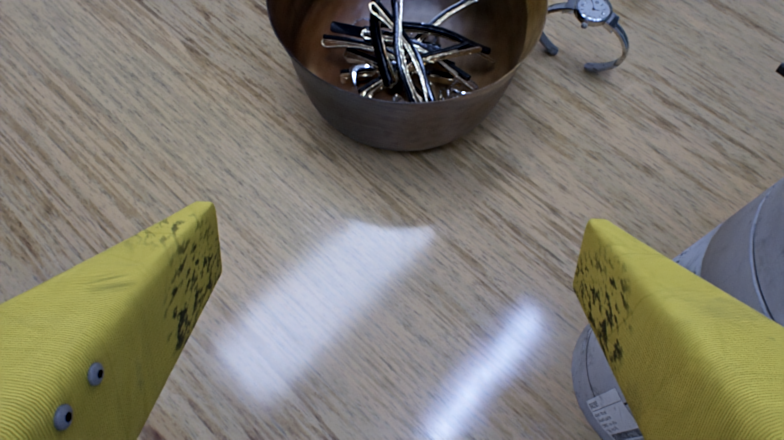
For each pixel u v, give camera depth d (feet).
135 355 0.233
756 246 0.536
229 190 1.193
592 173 1.230
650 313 0.251
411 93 1.157
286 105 1.291
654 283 0.259
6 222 1.150
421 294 1.103
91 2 1.414
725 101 1.323
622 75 1.350
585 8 1.209
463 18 1.335
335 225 1.163
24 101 1.280
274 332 1.064
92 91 1.296
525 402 1.019
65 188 1.187
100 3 1.413
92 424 0.201
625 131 1.280
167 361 0.268
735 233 0.589
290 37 1.163
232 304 1.086
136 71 1.324
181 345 0.287
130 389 0.230
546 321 1.085
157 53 1.348
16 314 0.210
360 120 1.081
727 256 0.586
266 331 1.065
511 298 1.103
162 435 0.982
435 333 1.070
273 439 0.983
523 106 1.304
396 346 1.058
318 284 1.107
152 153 1.228
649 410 0.247
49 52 1.343
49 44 1.353
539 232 1.166
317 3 1.275
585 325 1.083
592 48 1.385
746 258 0.548
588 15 1.201
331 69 1.281
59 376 0.184
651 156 1.253
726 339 0.216
